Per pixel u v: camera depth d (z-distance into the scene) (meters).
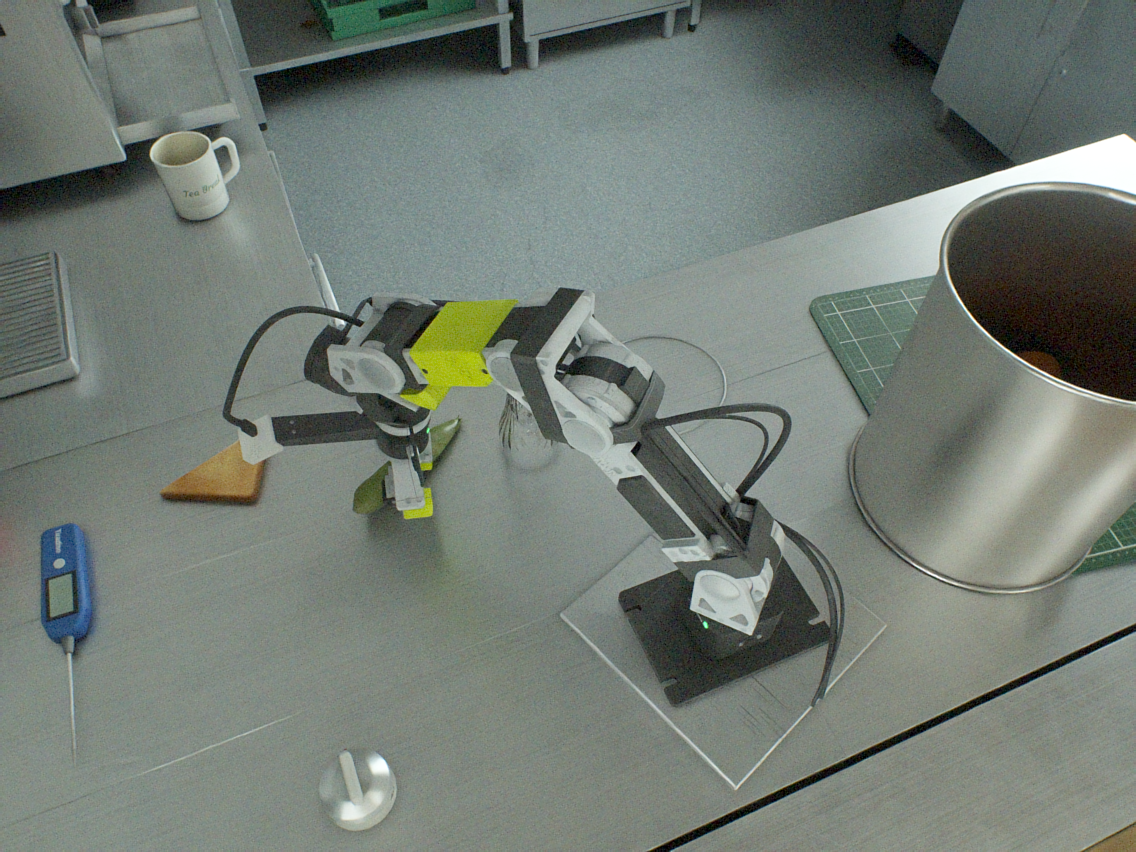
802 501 0.995
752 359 1.121
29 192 1.316
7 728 0.842
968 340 0.745
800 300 1.184
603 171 2.818
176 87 1.402
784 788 0.818
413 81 3.118
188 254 1.236
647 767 0.821
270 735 0.838
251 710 0.853
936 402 0.809
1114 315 0.902
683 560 0.775
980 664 0.881
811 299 1.185
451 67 3.171
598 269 2.549
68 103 1.217
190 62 1.445
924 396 0.825
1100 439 0.718
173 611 0.914
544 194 2.749
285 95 3.066
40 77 1.179
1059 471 0.760
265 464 1.024
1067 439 0.729
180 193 1.236
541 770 0.819
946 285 0.751
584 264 2.561
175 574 0.939
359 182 2.783
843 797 0.804
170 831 0.788
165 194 1.313
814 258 1.233
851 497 0.998
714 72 3.154
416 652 0.888
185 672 0.875
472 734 0.839
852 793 0.806
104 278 1.207
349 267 2.553
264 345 1.134
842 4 3.437
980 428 0.775
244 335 1.145
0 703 0.856
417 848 0.780
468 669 0.877
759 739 0.828
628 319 1.162
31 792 0.807
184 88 1.401
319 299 1.184
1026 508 0.809
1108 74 2.269
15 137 1.224
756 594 0.776
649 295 1.189
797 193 2.754
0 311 1.124
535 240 2.623
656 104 3.037
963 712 0.853
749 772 0.810
